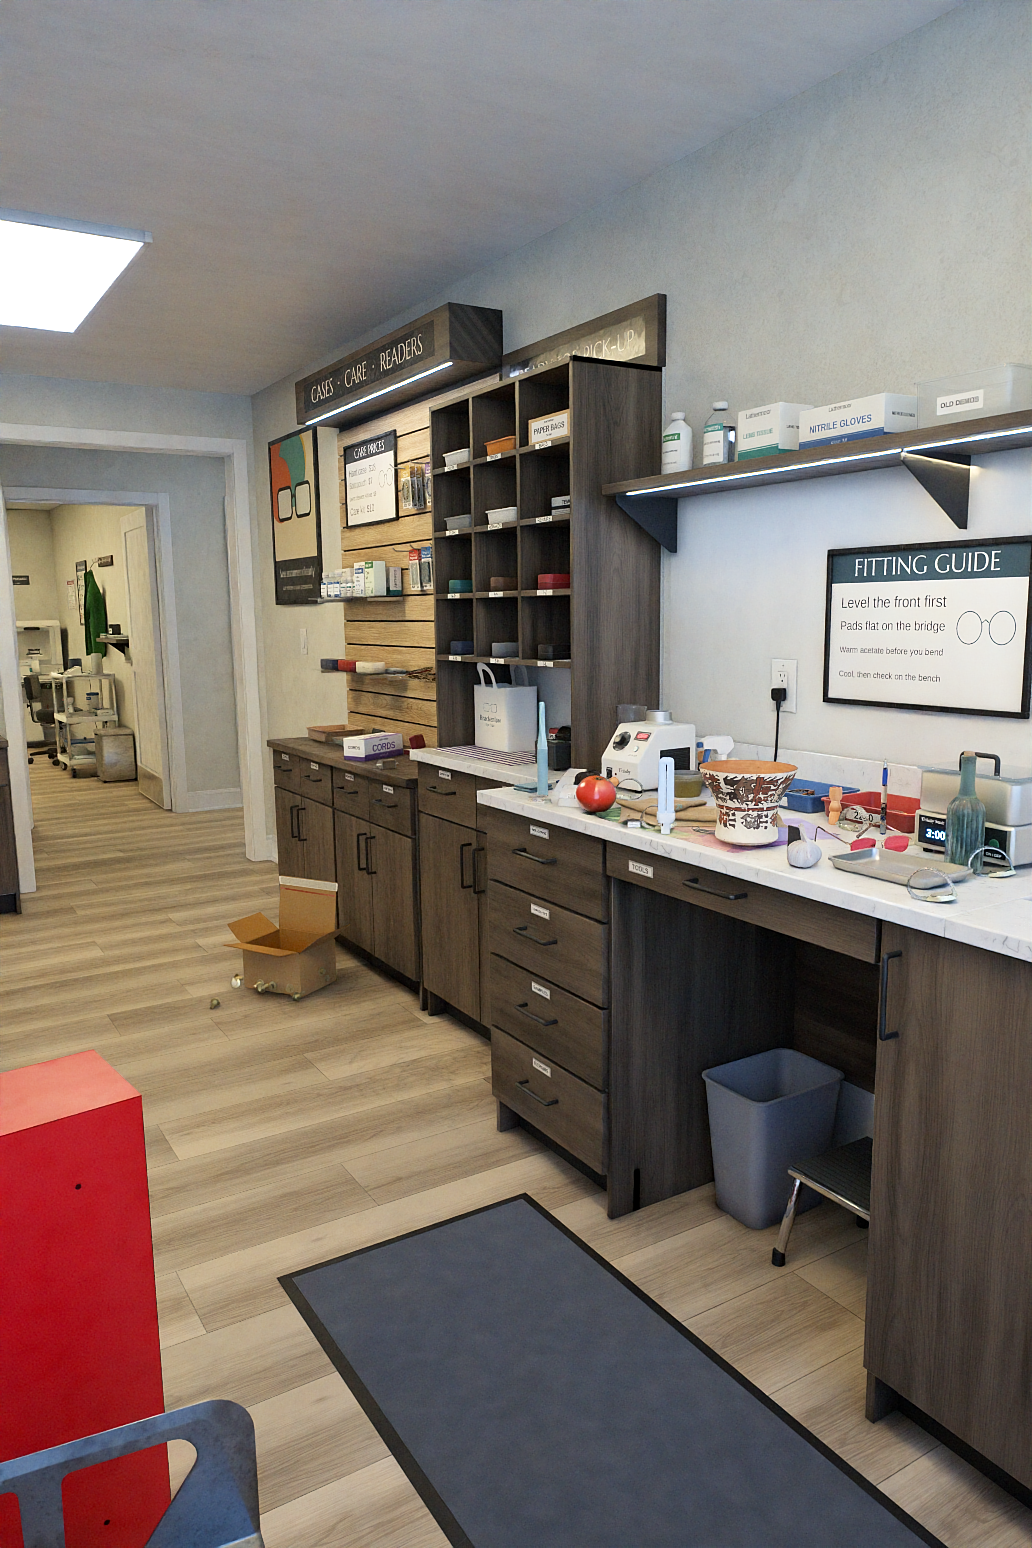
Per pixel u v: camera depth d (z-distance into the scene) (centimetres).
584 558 276.2
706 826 215.5
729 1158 235.6
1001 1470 164.1
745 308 256.2
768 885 180.9
